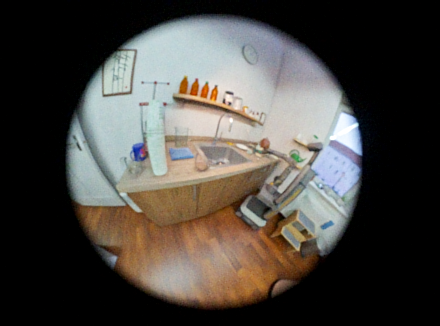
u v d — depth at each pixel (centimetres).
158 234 57.4
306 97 51.2
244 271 35.7
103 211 38.4
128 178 25.3
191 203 57.1
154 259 32.6
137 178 27.6
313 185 61.2
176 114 63.6
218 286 22.6
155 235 54.9
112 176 52.2
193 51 30.1
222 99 73.6
